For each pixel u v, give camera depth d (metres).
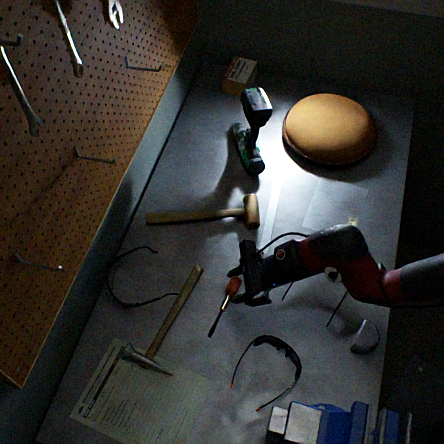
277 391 1.256
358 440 1.029
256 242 1.481
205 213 1.503
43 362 1.185
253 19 1.714
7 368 0.981
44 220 0.989
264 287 1.196
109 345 1.326
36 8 0.811
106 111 1.150
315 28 1.677
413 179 2.126
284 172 1.614
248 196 1.515
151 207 1.553
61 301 1.147
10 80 0.713
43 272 1.034
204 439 1.201
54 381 1.271
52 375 1.251
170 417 1.228
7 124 0.806
